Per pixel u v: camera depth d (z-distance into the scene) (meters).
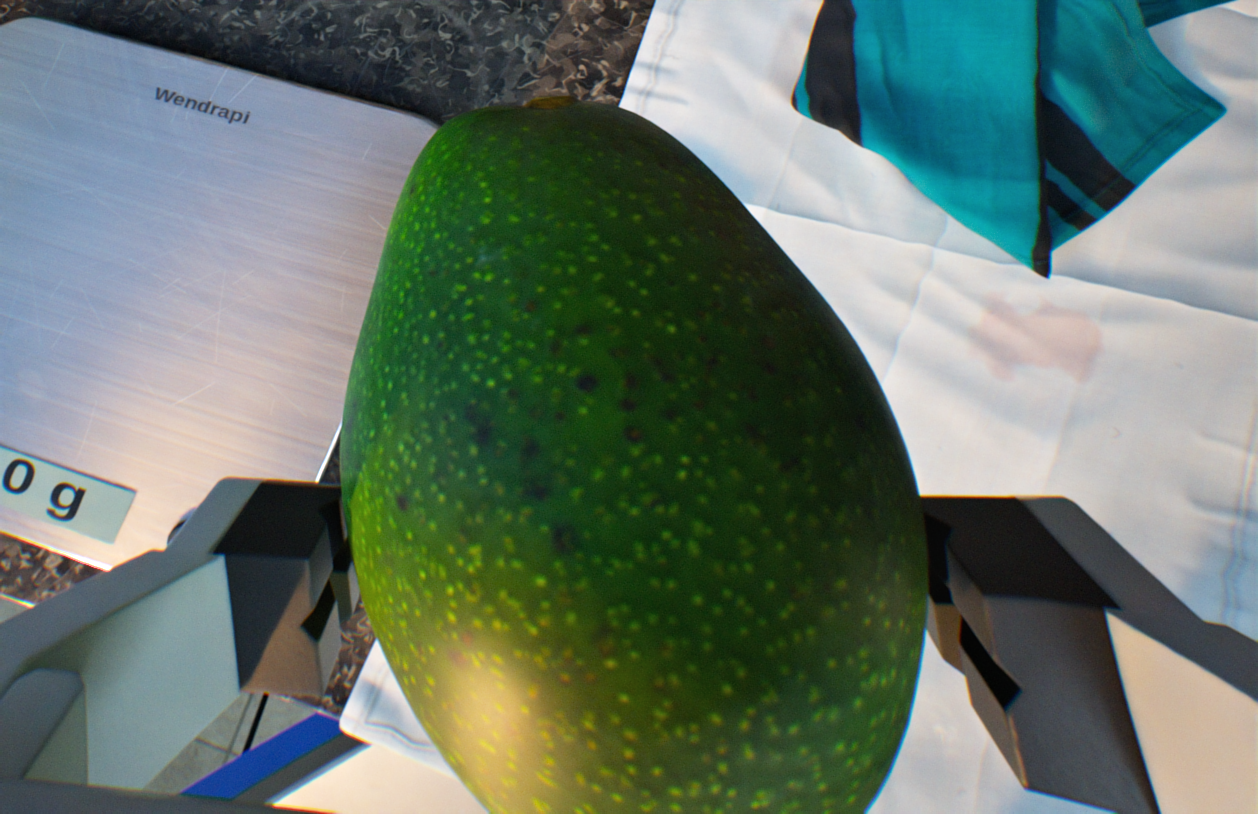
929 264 0.280
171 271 0.287
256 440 0.275
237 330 0.282
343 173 0.288
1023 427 0.268
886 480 0.069
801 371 0.072
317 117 0.291
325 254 0.284
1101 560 0.071
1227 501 0.259
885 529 0.066
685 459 0.065
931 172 0.267
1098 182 0.275
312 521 0.085
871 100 0.276
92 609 0.071
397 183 0.285
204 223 0.289
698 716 0.059
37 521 0.277
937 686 0.258
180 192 0.291
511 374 0.073
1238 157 0.276
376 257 0.282
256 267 0.285
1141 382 0.267
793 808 0.060
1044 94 0.272
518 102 0.304
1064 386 0.269
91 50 0.303
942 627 0.078
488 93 0.305
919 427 0.271
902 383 0.274
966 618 0.071
